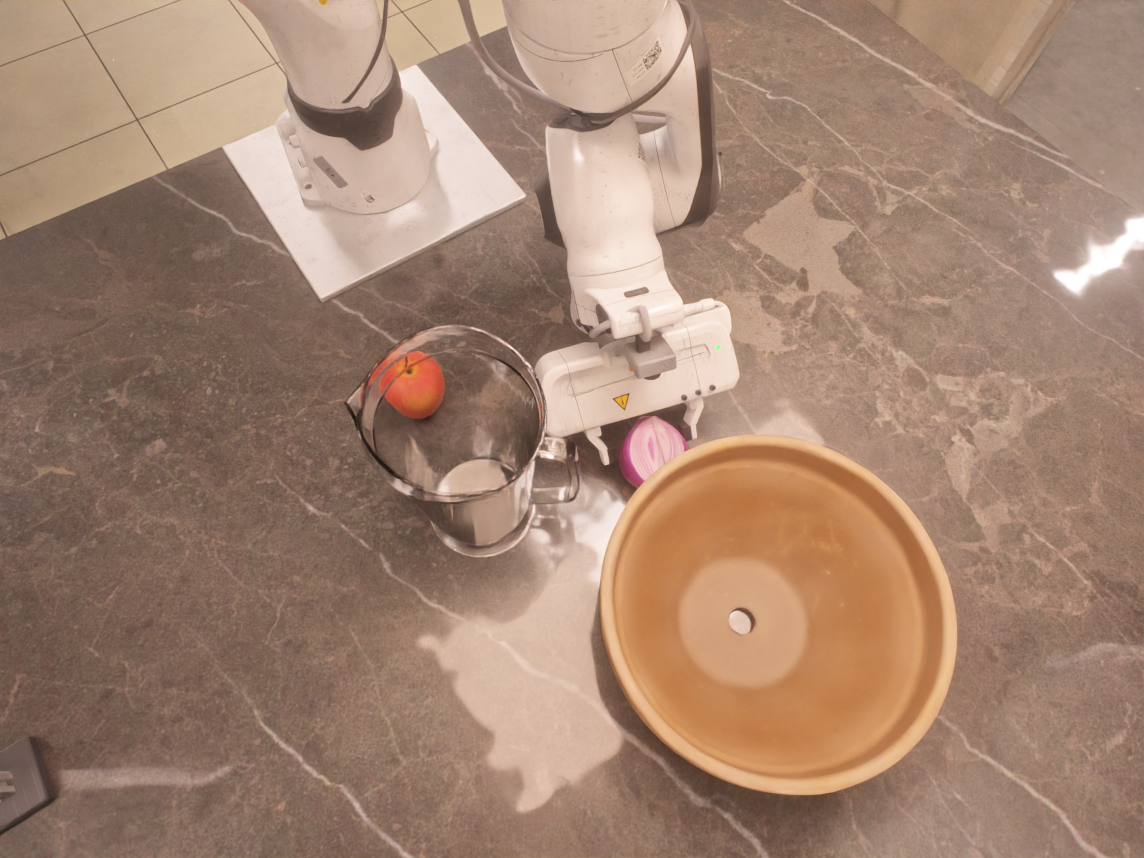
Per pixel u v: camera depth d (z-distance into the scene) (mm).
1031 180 931
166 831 599
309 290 832
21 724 630
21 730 628
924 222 897
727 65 1010
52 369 780
